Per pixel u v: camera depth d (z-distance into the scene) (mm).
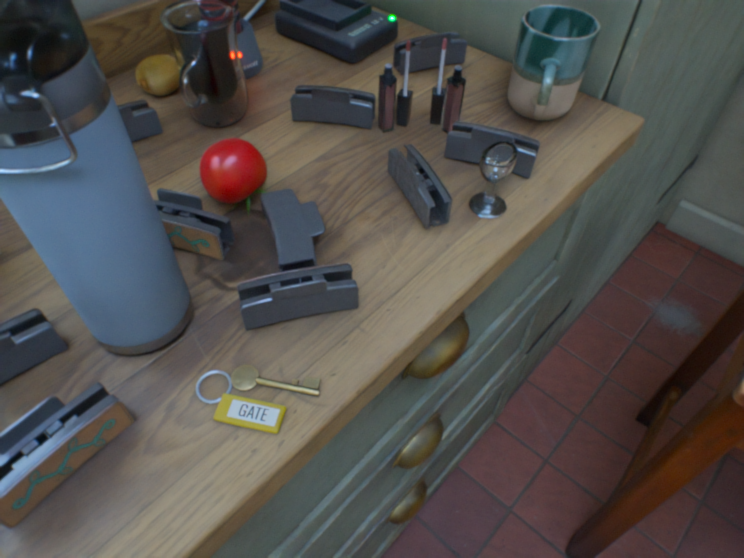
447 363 546
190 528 348
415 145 616
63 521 349
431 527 1209
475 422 1103
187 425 393
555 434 1356
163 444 384
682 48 778
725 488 1275
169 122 638
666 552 1184
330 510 608
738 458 1324
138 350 418
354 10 742
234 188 502
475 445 1334
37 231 321
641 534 1206
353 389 415
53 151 282
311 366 427
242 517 374
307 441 391
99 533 345
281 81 701
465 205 552
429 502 1244
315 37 739
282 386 409
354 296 448
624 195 1066
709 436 704
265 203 510
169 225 479
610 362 1495
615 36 638
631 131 644
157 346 423
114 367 423
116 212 329
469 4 744
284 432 391
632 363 1495
